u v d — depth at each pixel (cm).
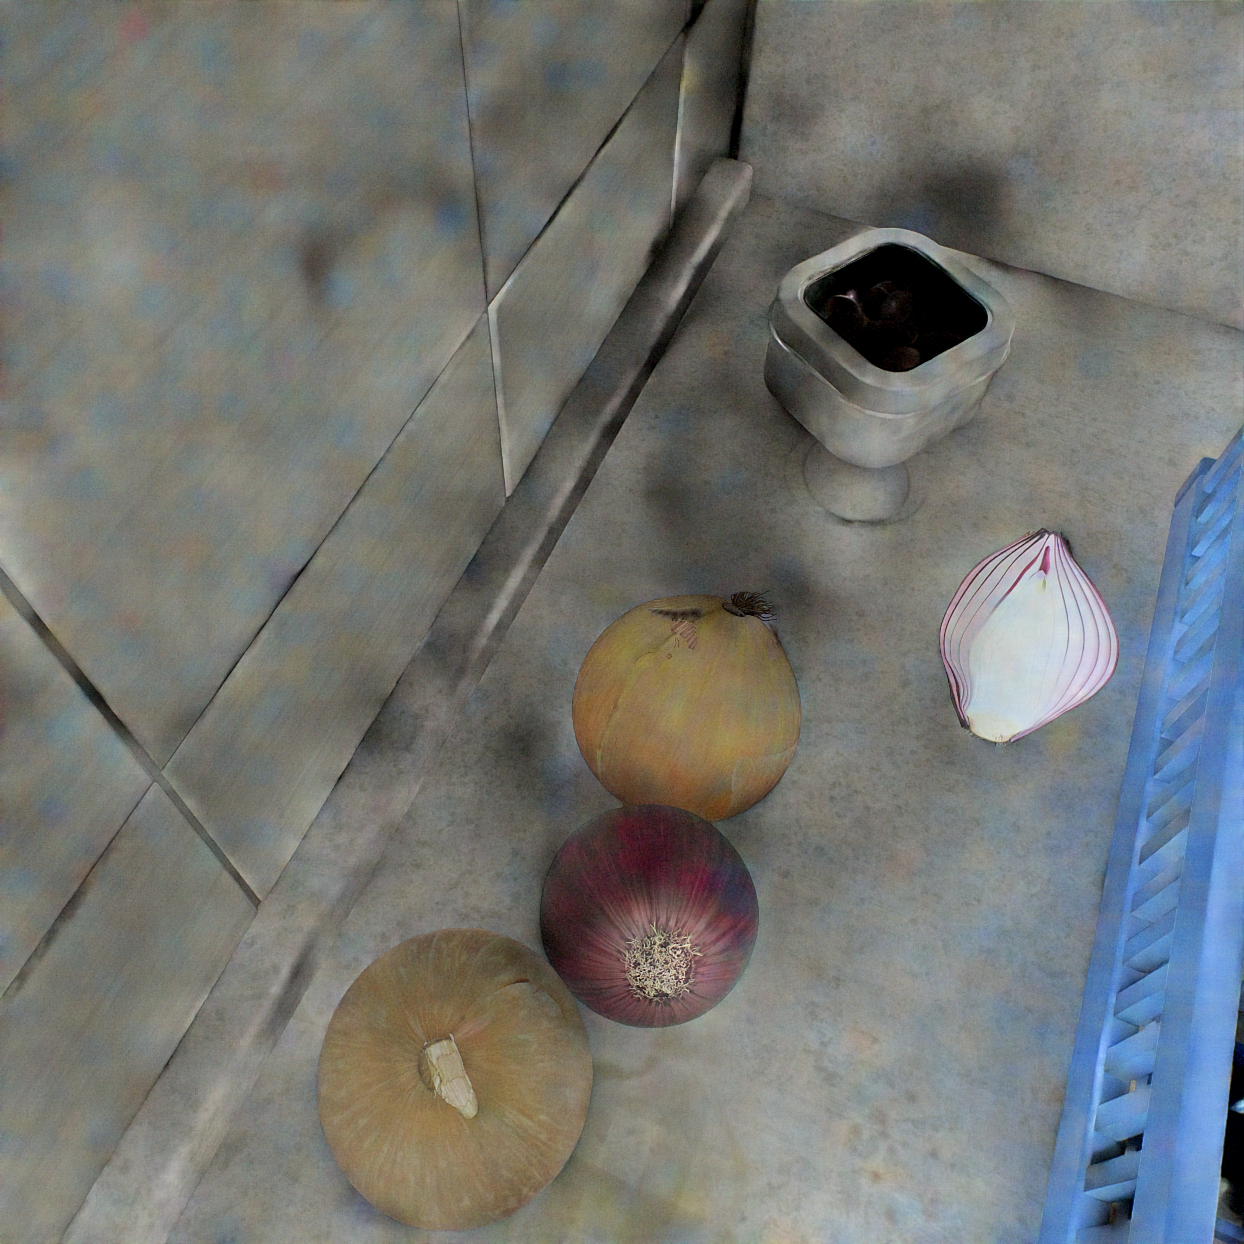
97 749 27.0
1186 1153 28.8
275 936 38.9
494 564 47.7
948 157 58.4
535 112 38.1
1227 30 48.8
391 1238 36.0
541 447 51.3
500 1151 32.5
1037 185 57.7
